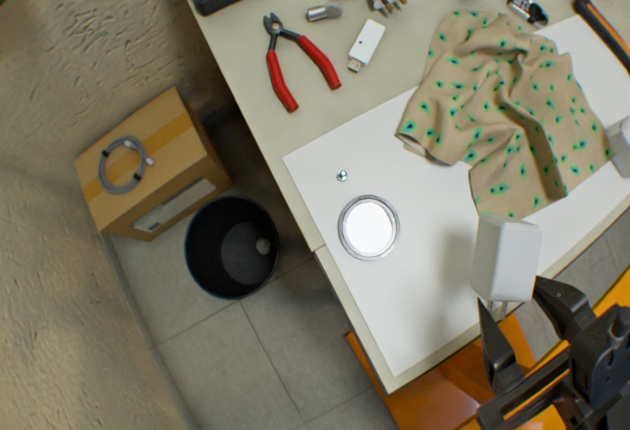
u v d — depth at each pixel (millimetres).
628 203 436
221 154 1343
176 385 1257
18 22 483
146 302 1291
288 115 445
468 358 1056
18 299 676
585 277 1297
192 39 874
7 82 581
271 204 1325
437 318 421
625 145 395
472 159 437
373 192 435
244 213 1205
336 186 436
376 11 460
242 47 455
